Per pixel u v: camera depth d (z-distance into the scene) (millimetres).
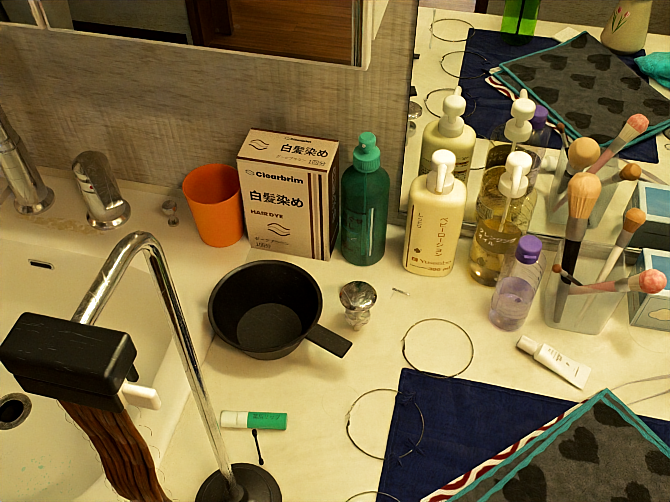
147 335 902
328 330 700
